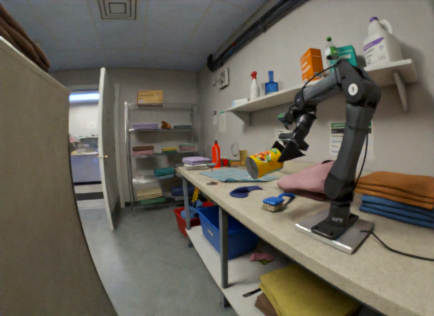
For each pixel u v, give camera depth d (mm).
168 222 2312
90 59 2004
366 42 499
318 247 352
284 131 1303
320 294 591
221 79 2150
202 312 895
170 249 1665
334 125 906
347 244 317
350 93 322
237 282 973
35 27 880
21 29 130
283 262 1143
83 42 1527
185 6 1321
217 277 1026
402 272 187
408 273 177
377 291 175
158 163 2998
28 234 170
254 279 992
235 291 891
